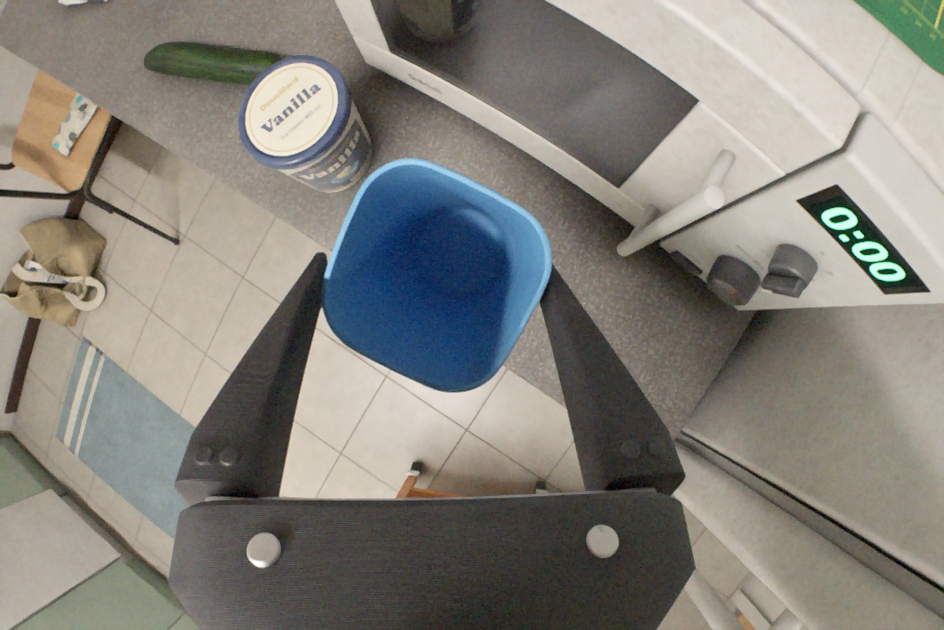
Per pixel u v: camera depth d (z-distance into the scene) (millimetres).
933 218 141
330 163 323
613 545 68
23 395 1411
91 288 1330
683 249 352
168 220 1285
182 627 1326
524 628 60
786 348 363
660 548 70
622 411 98
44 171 824
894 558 180
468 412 1354
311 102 285
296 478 1408
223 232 1289
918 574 165
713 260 330
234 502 70
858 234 175
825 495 239
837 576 198
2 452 1295
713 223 278
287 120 287
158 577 1494
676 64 164
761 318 433
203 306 1329
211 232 1290
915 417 199
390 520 69
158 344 1354
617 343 412
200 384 1371
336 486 1407
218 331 1340
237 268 1306
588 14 166
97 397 1390
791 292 230
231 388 94
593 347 113
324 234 405
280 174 396
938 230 142
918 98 131
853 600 180
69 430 1418
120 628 1146
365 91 381
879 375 241
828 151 147
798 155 163
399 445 1377
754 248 267
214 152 393
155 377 1373
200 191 1268
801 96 137
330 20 368
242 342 1343
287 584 61
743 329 405
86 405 1397
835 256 206
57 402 1407
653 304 405
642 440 93
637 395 102
